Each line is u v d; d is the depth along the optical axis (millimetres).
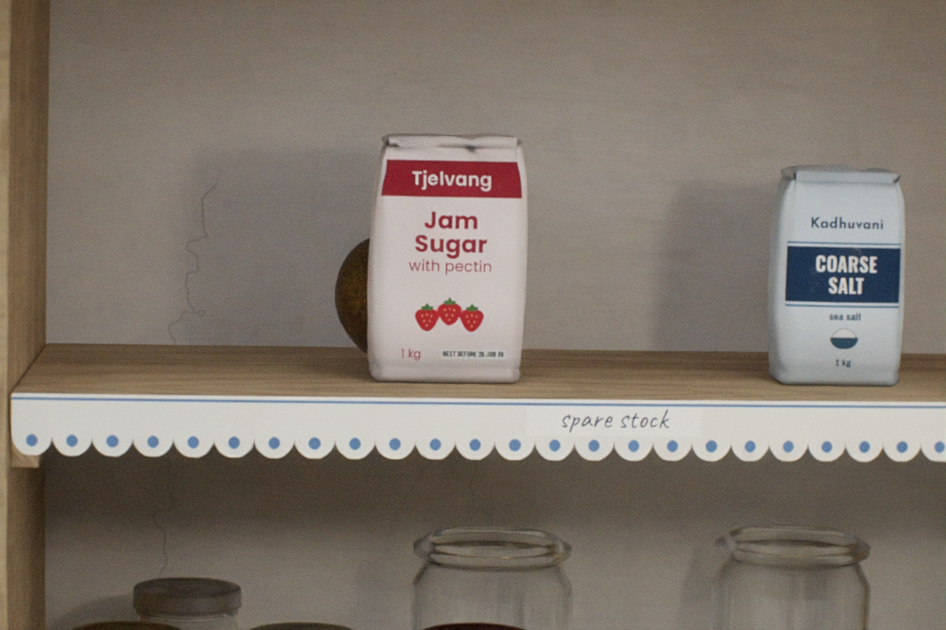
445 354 1386
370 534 1625
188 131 1593
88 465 1604
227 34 1590
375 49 1600
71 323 1595
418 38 1602
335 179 1605
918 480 1661
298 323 1610
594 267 1626
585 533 1640
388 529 1626
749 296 1637
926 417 1348
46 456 1601
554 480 1635
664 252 1629
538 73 1612
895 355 1417
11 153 1296
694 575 1651
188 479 1611
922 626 1670
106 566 1611
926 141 1642
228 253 1602
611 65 1616
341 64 1599
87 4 1579
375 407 1317
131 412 1304
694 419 1335
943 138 1643
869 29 1631
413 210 1378
